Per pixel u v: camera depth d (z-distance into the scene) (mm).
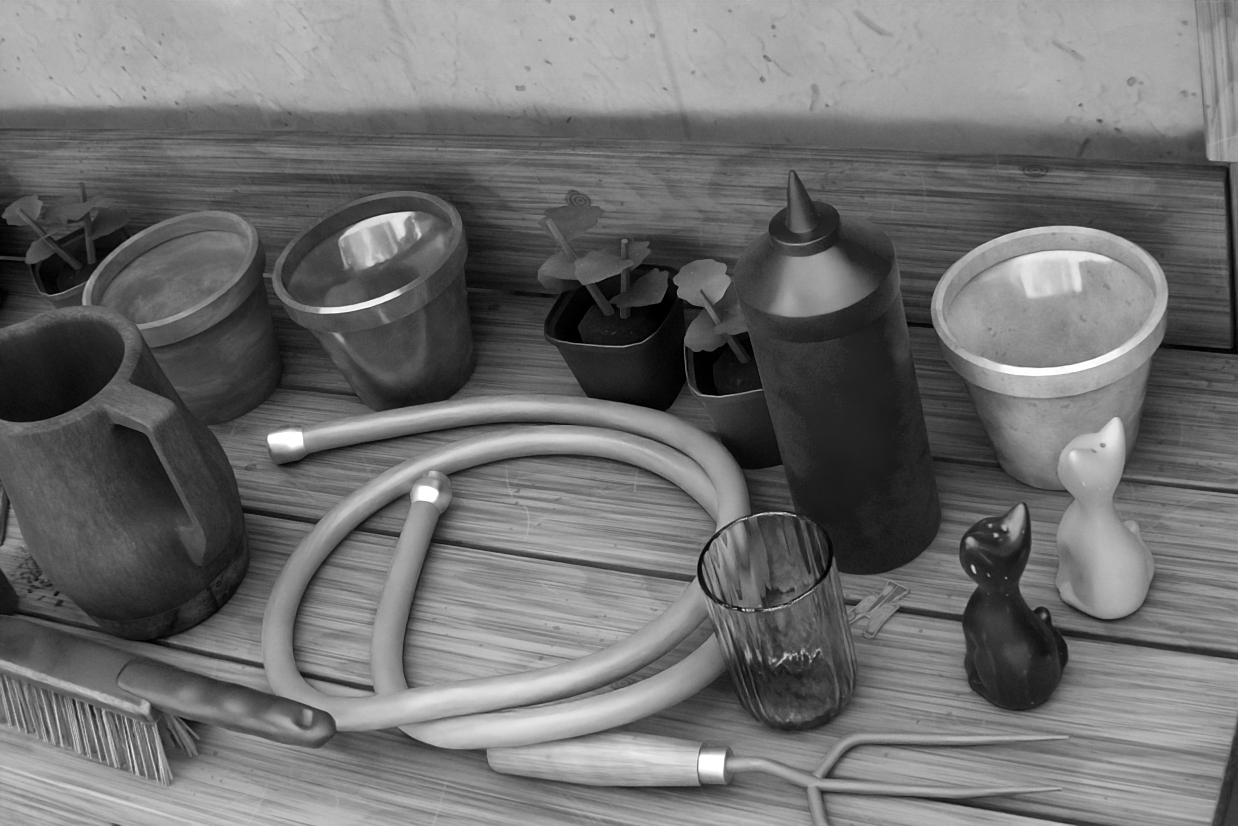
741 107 1134
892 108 1086
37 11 1338
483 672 1002
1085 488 861
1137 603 904
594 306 1120
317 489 1154
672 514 1055
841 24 1059
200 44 1292
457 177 1201
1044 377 906
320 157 1242
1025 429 951
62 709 1059
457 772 952
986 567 831
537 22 1153
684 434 1062
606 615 1010
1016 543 834
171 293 1257
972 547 826
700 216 1137
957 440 1039
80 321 1047
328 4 1215
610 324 1103
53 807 1113
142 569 1034
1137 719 864
